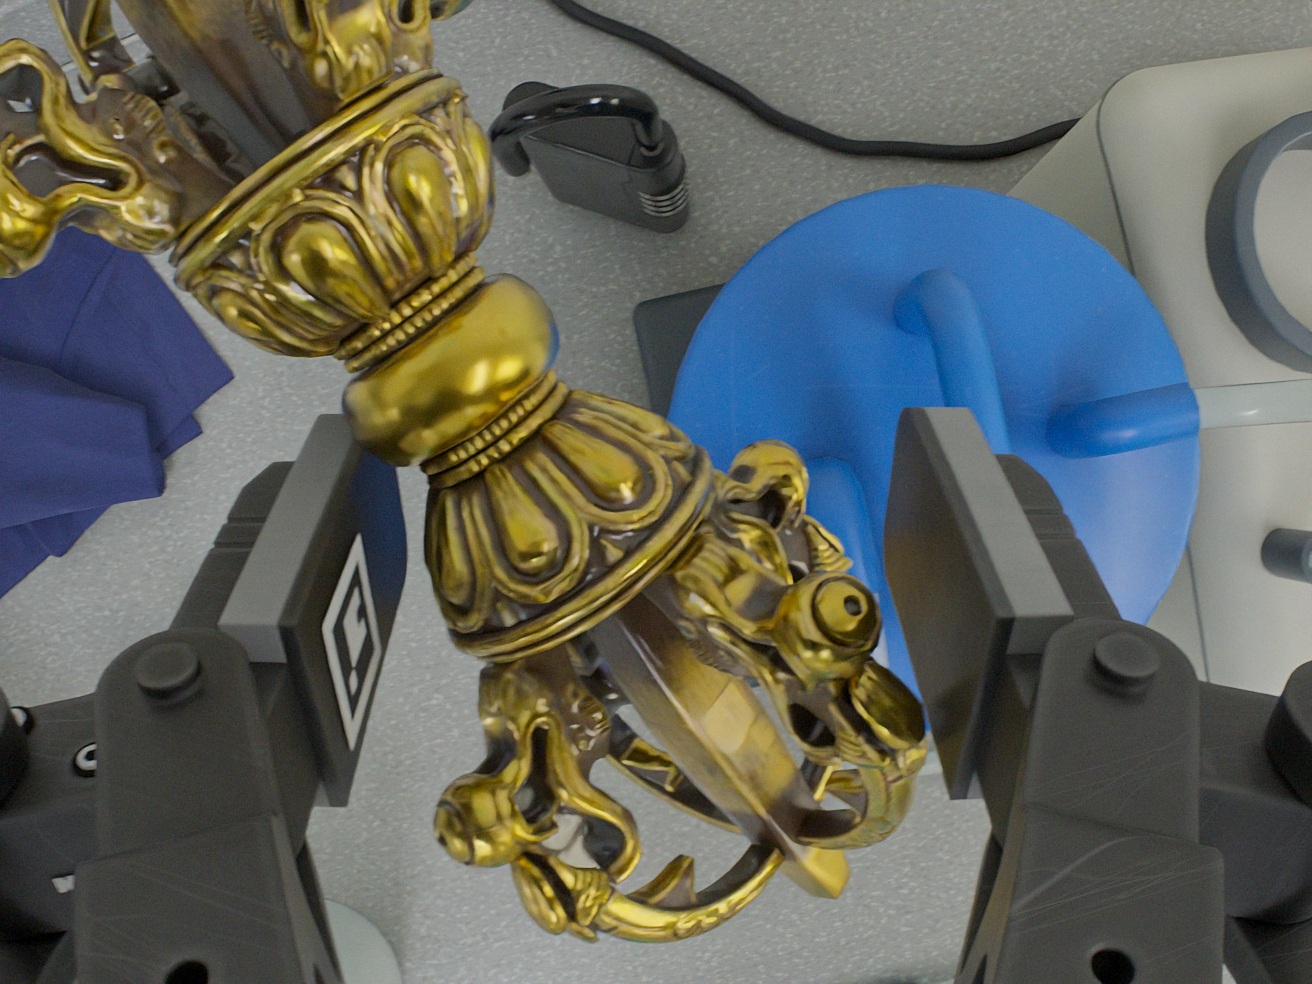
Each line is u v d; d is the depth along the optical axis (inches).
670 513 3.96
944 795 16.17
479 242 3.95
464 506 3.97
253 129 3.64
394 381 3.73
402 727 16.76
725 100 16.06
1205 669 9.97
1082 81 15.64
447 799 3.91
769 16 15.97
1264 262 9.15
